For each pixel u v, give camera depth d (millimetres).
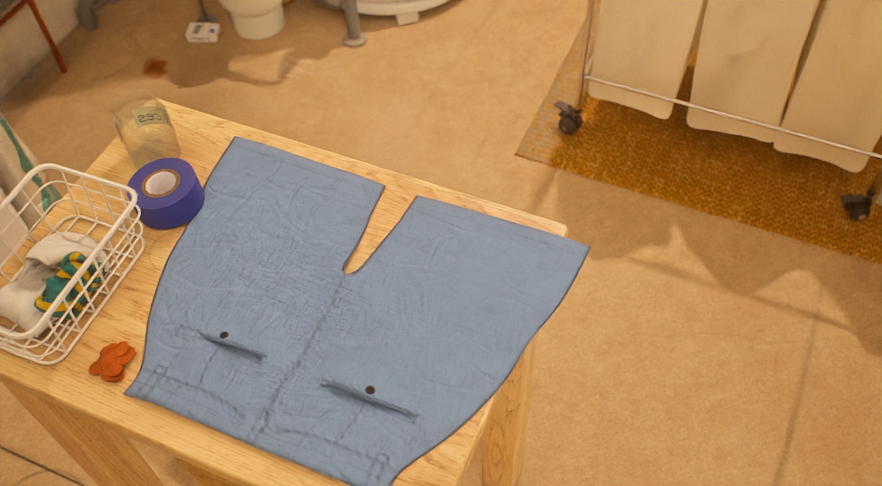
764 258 1935
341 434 890
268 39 2406
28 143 2180
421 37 2402
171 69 2338
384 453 877
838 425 1691
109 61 2362
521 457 1564
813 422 1696
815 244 1955
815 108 1852
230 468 875
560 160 2114
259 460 880
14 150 1729
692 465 1647
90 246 1008
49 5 2336
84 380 937
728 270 1917
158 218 1039
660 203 2034
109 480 1267
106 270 1008
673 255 1943
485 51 2363
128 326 978
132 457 1298
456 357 943
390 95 2264
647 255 1944
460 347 950
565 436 1686
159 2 2514
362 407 910
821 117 1862
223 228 1055
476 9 2472
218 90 2285
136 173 1066
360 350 944
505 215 1067
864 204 1953
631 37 1900
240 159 1123
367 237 1049
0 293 967
